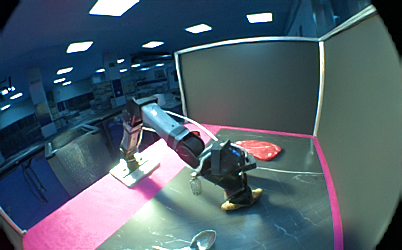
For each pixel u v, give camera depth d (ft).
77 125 6.423
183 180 1.950
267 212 1.231
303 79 2.169
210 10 7.033
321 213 0.957
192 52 3.209
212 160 1.056
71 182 3.747
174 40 14.079
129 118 1.454
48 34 3.657
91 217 1.305
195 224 1.264
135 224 1.280
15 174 5.995
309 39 1.728
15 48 2.444
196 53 3.169
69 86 22.661
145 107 1.309
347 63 0.951
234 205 1.335
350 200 0.725
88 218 1.281
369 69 0.552
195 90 3.631
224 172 1.056
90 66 15.388
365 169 0.620
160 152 2.782
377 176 0.432
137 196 1.707
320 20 2.416
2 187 3.831
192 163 1.186
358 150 0.794
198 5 6.220
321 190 1.225
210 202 1.524
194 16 7.893
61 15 2.997
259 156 2.118
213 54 2.971
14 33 1.622
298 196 1.287
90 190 1.794
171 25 9.124
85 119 7.357
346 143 1.072
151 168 2.225
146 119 1.319
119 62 19.787
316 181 1.384
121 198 1.668
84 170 4.271
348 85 1.016
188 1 5.616
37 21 2.236
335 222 0.776
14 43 2.100
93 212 1.388
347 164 0.974
